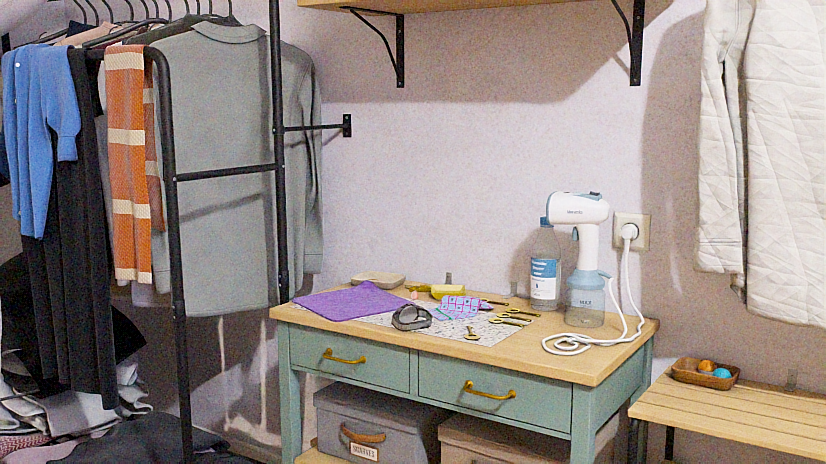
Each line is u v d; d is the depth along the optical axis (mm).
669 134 1651
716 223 1405
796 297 1349
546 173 1823
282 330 1808
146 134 1691
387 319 1709
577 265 1657
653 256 1713
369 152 2102
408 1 1693
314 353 1765
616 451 1838
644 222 1697
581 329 1635
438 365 1576
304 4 1767
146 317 2775
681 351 1712
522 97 1826
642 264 1729
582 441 1419
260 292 2079
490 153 1897
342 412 1824
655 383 1597
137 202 1680
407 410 1762
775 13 1299
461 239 1983
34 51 1802
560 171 1803
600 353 1484
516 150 1857
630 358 1617
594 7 1697
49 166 1835
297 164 2078
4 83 1872
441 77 1939
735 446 1679
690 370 1656
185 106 1889
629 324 1669
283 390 1838
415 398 1625
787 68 1300
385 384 1662
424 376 1600
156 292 1952
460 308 1745
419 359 1600
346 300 1851
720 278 1640
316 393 1864
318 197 2124
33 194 1841
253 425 2547
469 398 1546
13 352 2226
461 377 1549
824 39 1291
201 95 1906
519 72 1820
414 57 1974
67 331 1918
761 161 1344
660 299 1719
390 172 2074
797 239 1341
